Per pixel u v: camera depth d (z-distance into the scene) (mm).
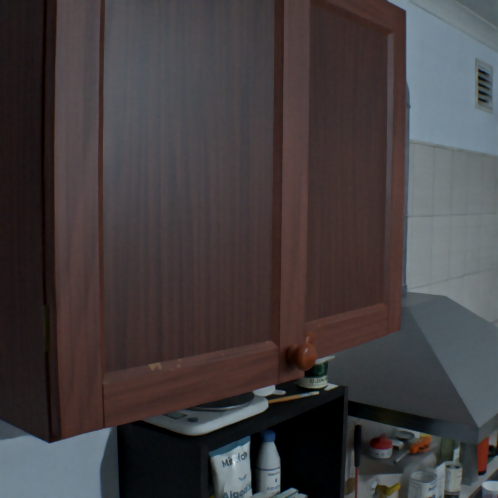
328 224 1023
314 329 998
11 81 671
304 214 881
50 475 1038
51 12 619
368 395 1357
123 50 679
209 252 782
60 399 648
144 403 721
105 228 681
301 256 882
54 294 639
